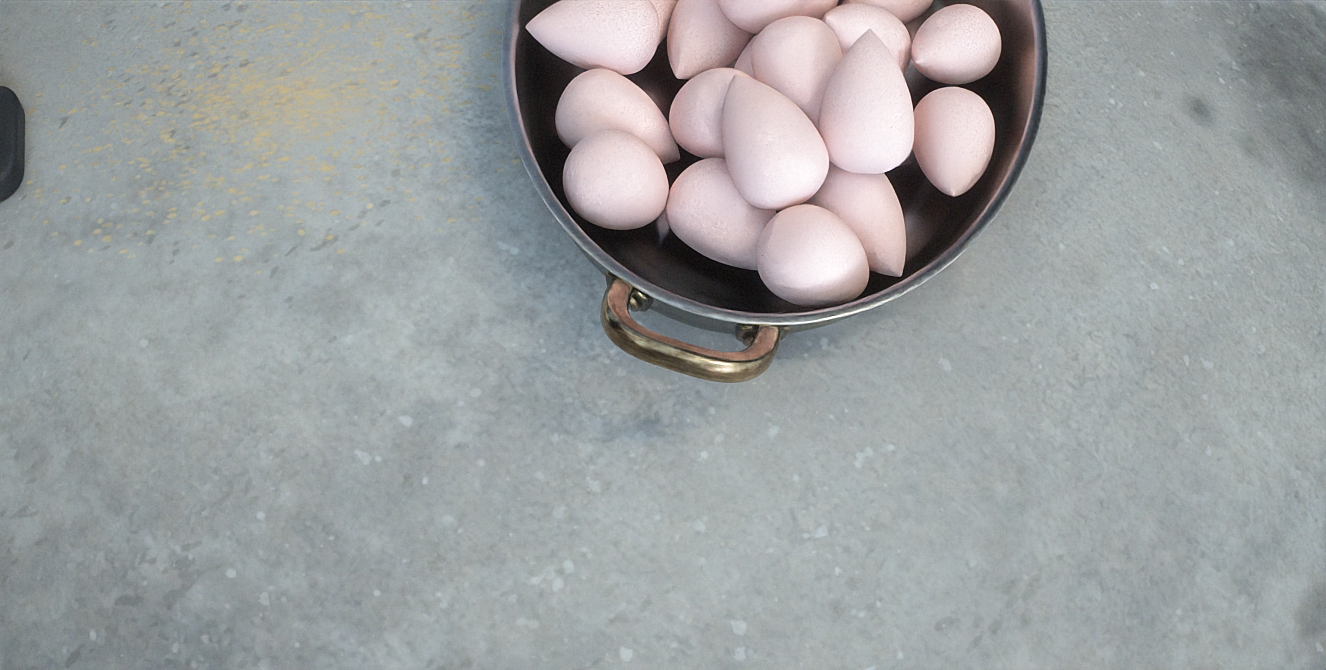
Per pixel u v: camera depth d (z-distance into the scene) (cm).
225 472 40.8
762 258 43.5
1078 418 46.6
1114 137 55.3
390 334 44.6
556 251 47.5
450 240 47.2
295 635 38.1
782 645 40.3
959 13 51.3
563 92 48.3
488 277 46.5
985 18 51.6
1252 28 62.3
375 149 49.1
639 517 42.2
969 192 49.9
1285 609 43.1
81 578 37.7
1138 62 58.6
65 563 37.9
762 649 40.1
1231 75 59.6
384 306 45.2
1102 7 60.6
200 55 50.8
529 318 45.8
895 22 51.2
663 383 45.1
